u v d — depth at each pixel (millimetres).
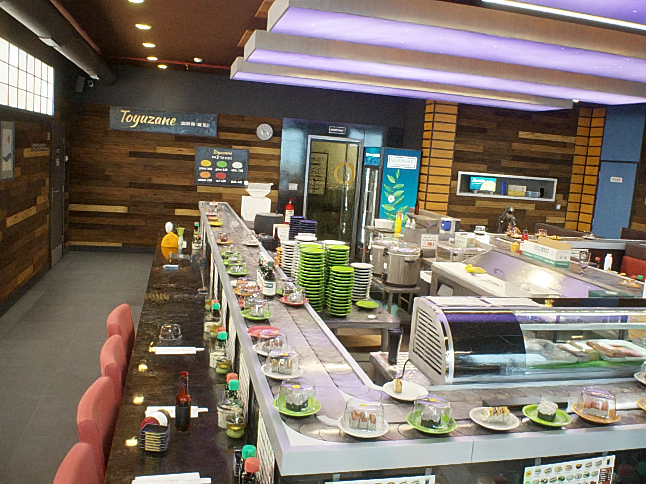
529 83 5787
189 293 4353
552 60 4476
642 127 8755
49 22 4420
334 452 1552
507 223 9832
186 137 9420
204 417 2380
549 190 10034
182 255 5783
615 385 2173
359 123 10069
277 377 1952
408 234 6930
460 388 2043
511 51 4273
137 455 2043
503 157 9614
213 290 4500
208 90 9377
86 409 2131
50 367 4552
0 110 5434
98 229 9318
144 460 2015
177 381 2721
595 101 6724
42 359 4701
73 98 8915
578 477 1781
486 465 1701
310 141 9970
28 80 6184
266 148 9750
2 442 3374
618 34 3974
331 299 3393
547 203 9955
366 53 5211
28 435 3484
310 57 5287
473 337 2122
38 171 7069
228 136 9574
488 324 2170
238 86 9479
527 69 5609
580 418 1848
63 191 8516
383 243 6452
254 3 4616
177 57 7830
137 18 5469
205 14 5124
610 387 2149
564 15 4215
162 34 6215
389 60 5271
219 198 9699
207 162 9541
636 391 2124
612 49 3981
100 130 9090
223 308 3575
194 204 9623
